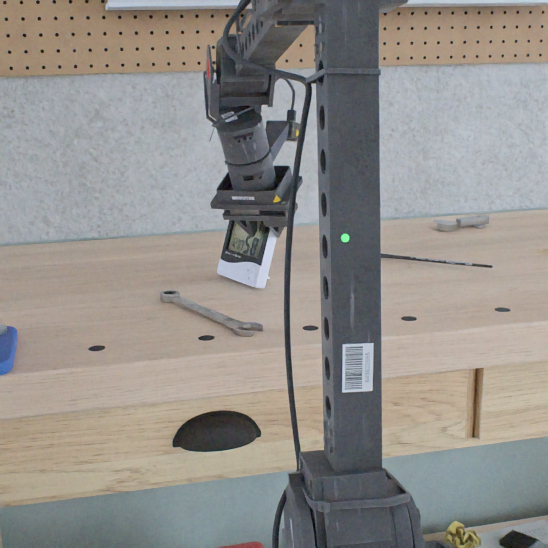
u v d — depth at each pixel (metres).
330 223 0.506
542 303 1.014
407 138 1.528
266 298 1.061
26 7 1.305
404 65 1.490
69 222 1.431
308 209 1.521
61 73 1.343
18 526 1.557
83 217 1.434
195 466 0.958
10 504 0.934
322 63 0.517
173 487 1.608
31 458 0.911
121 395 0.856
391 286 1.102
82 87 1.377
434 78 1.509
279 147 1.080
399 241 1.361
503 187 1.597
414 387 0.995
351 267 0.513
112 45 1.349
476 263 1.210
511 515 1.808
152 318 0.991
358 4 0.484
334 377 0.525
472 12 1.469
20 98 1.360
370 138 0.500
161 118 1.419
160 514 1.617
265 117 1.459
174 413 0.935
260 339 0.910
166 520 1.623
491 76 1.533
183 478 0.959
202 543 1.655
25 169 1.391
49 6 1.312
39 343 0.913
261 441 0.969
